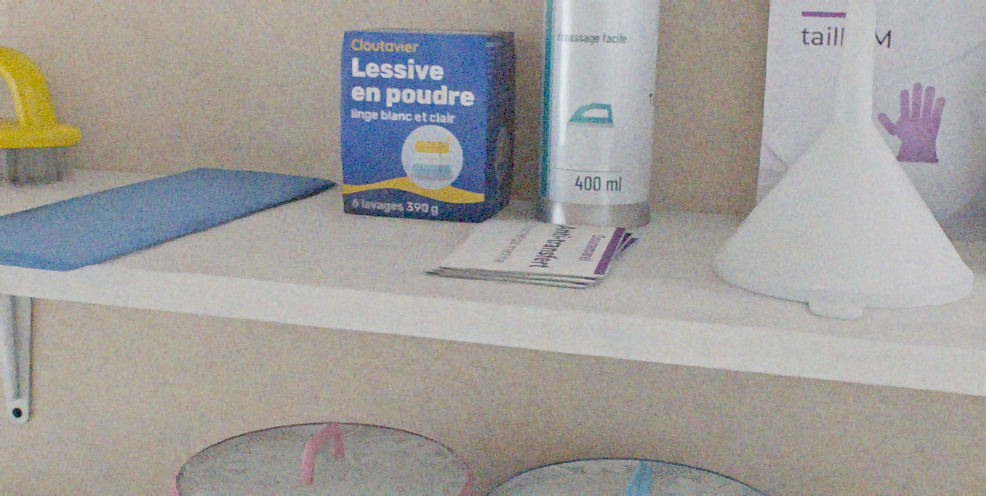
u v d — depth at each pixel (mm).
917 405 718
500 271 554
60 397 885
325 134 787
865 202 538
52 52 830
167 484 875
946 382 475
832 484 741
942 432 717
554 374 777
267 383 836
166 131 818
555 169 675
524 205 740
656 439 767
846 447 735
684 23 711
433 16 752
